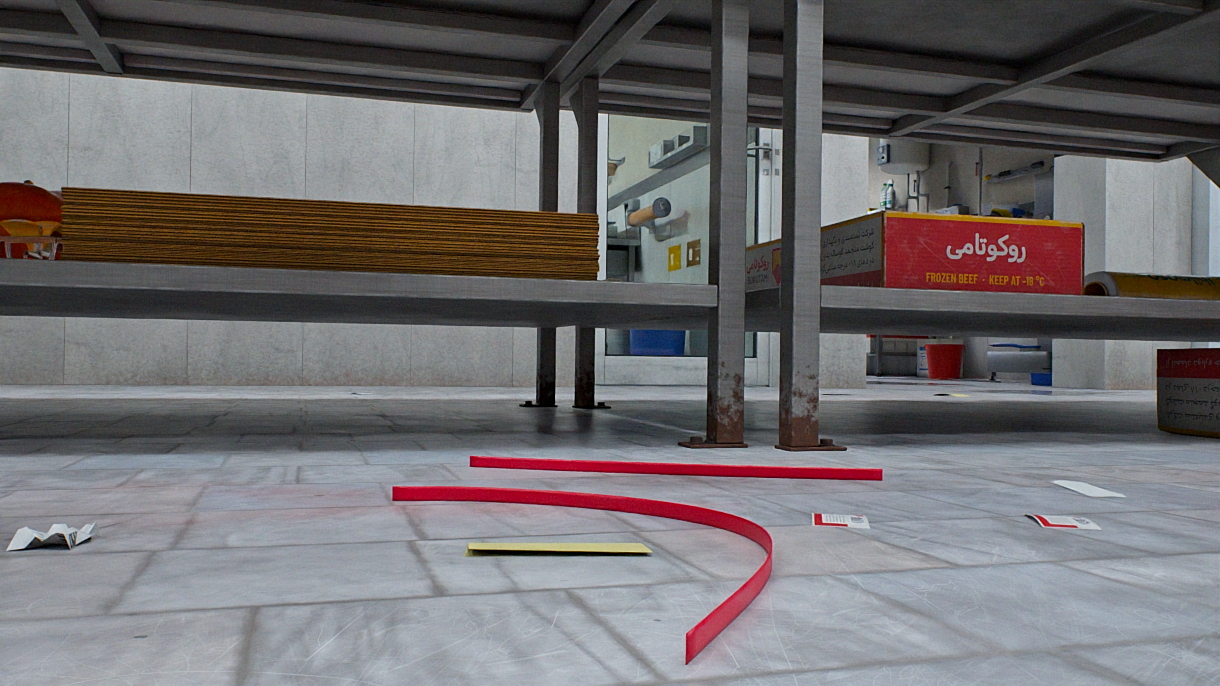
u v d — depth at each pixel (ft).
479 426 5.452
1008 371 21.697
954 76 7.527
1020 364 21.334
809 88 4.240
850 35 7.007
